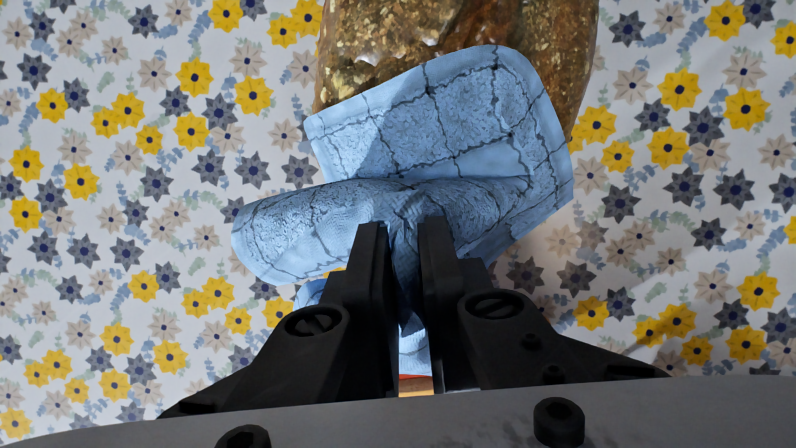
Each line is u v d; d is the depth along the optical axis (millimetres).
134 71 303
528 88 199
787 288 286
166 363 326
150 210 313
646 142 282
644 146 283
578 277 295
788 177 278
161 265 317
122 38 301
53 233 321
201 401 65
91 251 320
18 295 329
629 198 287
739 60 272
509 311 74
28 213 321
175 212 312
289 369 64
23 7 303
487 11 204
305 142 299
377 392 81
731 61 273
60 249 322
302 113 297
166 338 324
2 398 340
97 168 313
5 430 343
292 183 303
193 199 310
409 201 116
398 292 113
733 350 293
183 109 303
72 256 322
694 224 286
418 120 209
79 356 331
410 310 109
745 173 280
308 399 58
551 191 247
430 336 85
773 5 267
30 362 335
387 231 116
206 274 316
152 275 319
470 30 202
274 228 149
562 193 259
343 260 136
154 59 301
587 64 222
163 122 305
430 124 208
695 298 291
